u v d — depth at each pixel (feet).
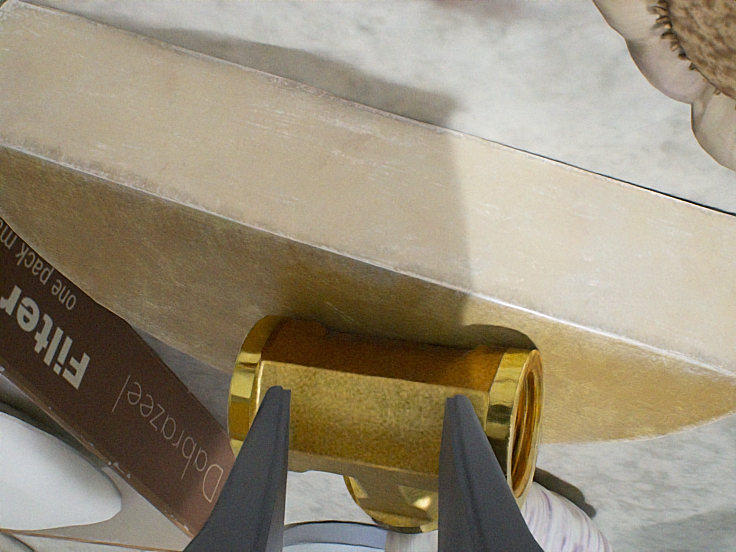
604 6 0.364
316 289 0.644
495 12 0.568
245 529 0.423
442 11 0.576
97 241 0.669
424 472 0.613
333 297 0.646
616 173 0.650
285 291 0.656
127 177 0.606
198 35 0.635
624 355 0.622
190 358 0.992
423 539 0.979
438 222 0.622
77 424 0.899
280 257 0.624
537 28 0.571
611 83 0.591
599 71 0.586
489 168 0.642
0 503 1.014
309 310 0.668
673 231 0.642
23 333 0.840
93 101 0.623
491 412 0.589
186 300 0.706
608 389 0.661
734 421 0.859
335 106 0.644
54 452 0.948
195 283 0.680
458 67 0.607
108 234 0.657
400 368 0.619
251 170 0.619
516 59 0.592
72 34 0.639
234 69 0.645
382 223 0.616
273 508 0.437
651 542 1.093
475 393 0.596
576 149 0.640
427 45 0.599
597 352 0.626
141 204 0.617
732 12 0.313
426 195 0.628
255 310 0.689
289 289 0.652
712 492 0.970
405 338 0.666
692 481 0.961
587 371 0.648
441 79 0.618
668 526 1.052
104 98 0.625
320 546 1.243
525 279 0.615
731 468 0.924
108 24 0.645
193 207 0.605
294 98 0.642
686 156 0.624
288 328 0.661
